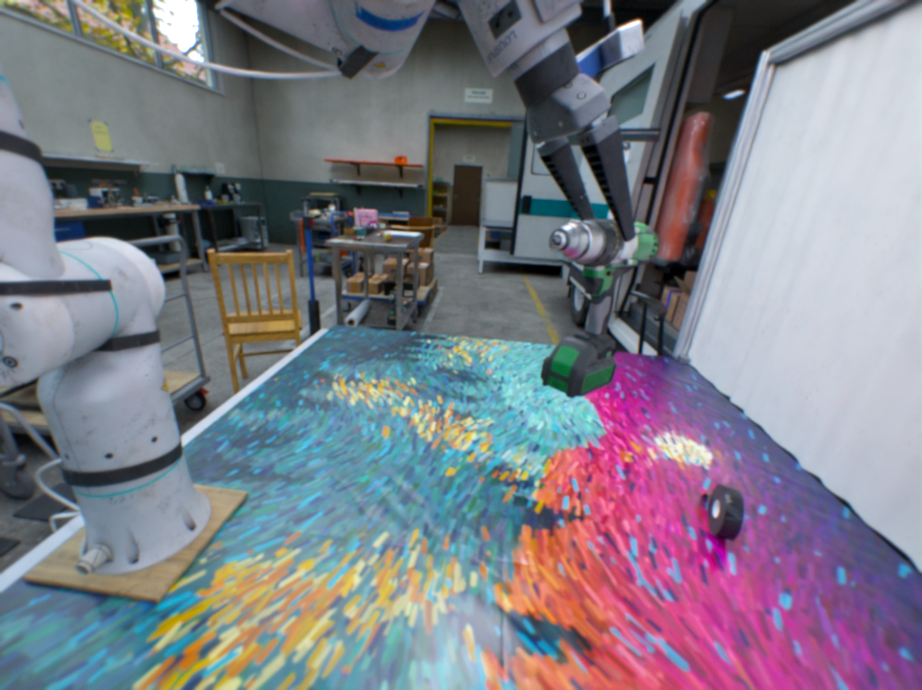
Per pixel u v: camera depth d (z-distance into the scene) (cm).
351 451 80.7
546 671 45.3
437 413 96.2
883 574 60.2
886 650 49.7
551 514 67.7
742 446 90.4
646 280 314.7
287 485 70.6
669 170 260.4
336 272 295.4
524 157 445.8
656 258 268.2
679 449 87.9
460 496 70.5
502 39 36.5
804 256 90.1
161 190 535.2
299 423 88.9
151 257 485.5
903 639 51.1
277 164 764.2
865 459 72.3
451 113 701.0
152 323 50.2
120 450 48.3
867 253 75.1
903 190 69.9
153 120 513.2
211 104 617.6
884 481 67.8
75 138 417.8
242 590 52.2
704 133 231.8
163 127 529.9
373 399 100.8
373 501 68.2
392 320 314.8
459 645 47.4
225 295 441.2
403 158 715.0
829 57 88.6
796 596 55.9
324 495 68.9
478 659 46.1
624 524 66.6
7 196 33.9
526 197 461.4
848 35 84.4
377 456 79.6
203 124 603.8
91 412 45.3
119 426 47.4
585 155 40.9
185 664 43.9
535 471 78.1
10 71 356.7
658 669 46.2
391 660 45.5
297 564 56.2
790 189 96.5
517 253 486.7
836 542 65.5
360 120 723.8
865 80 79.6
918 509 63.0
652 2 574.4
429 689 43.0
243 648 45.8
